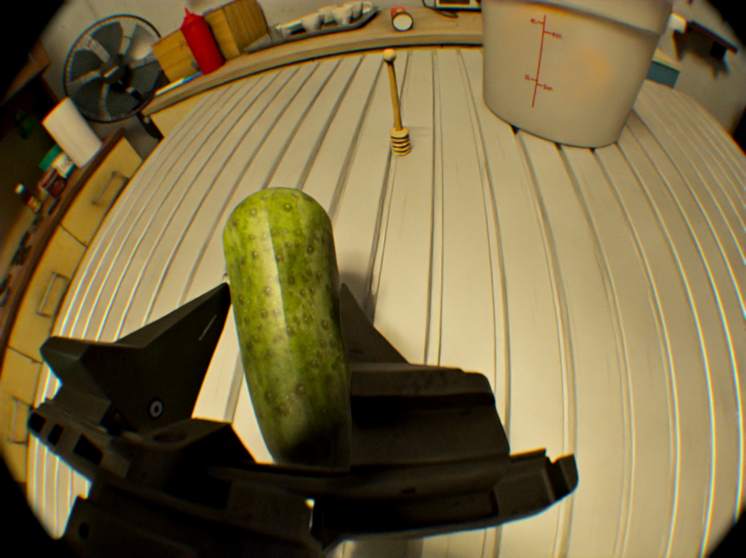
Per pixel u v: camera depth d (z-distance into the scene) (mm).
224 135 390
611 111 217
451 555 119
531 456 61
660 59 456
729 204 207
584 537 107
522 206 235
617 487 118
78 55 422
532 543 114
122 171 702
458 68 395
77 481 144
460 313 196
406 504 55
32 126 402
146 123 863
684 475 104
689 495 94
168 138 452
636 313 172
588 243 208
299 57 567
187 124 464
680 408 130
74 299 277
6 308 324
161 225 302
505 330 191
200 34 535
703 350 144
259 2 700
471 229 230
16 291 345
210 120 450
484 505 53
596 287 189
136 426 62
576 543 106
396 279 216
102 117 799
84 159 573
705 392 132
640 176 238
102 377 52
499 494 52
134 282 261
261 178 305
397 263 223
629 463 126
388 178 290
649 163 247
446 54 436
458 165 270
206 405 184
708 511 79
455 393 50
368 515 52
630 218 214
